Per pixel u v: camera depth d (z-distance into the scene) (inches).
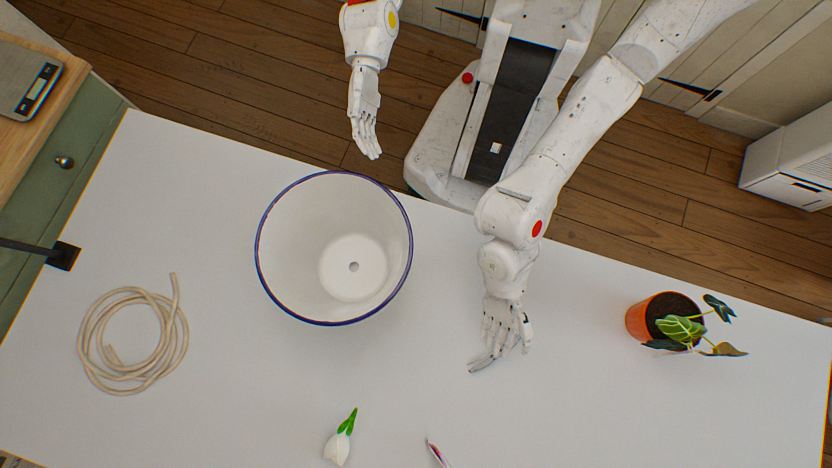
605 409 35.17
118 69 77.48
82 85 40.95
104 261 38.73
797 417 34.81
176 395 35.91
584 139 26.87
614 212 69.79
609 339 36.48
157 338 37.04
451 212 39.34
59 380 36.34
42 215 41.78
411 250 28.01
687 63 63.75
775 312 36.80
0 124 37.92
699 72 64.47
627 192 70.56
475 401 35.46
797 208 69.50
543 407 35.27
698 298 37.18
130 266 38.58
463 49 77.42
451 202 57.30
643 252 68.16
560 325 36.81
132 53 78.23
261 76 76.71
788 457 34.13
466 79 58.37
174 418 35.49
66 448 35.06
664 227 69.07
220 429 35.23
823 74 57.07
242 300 37.71
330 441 33.19
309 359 36.45
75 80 39.20
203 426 35.31
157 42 78.71
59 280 38.38
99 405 35.81
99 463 34.76
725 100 67.49
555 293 37.46
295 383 36.00
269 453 34.75
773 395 35.23
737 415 34.91
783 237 68.40
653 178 71.07
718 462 34.12
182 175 40.59
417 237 38.83
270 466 34.52
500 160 48.85
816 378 35.50
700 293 37.28
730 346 31.13
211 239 39.07
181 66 77.43
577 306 37.17
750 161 68.57
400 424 35.12
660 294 33.07
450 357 36.32
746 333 36.43
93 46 78.70
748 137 72.44
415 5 73.43
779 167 61.68
